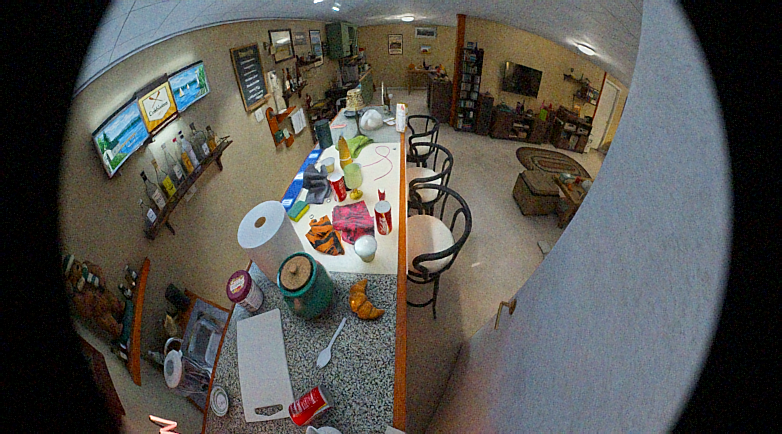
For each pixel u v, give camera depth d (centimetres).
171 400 23.9
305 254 53.0
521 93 329.8
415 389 113.7
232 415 28.8
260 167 178.8
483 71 324.7
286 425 31.9
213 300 106.5
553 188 196.0
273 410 34.1
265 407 34.1
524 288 62.8
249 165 160.6
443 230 111.1
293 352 47.3
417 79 633.5
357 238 76.8
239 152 144.3
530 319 47.6
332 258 70.9
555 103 336.3
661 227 9.4
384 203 73.2
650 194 12.5
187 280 83.4
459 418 58.5
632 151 17.6
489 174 285.0
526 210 214.3
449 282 172.8
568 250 39.0
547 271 48.3
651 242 11.2
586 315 23.1
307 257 53.5
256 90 154.3
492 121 359.9
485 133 377.5
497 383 47.4
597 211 29.0
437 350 133.0
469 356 98.2
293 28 195.2
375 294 61.5
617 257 19.1
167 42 41.2
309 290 48.2
